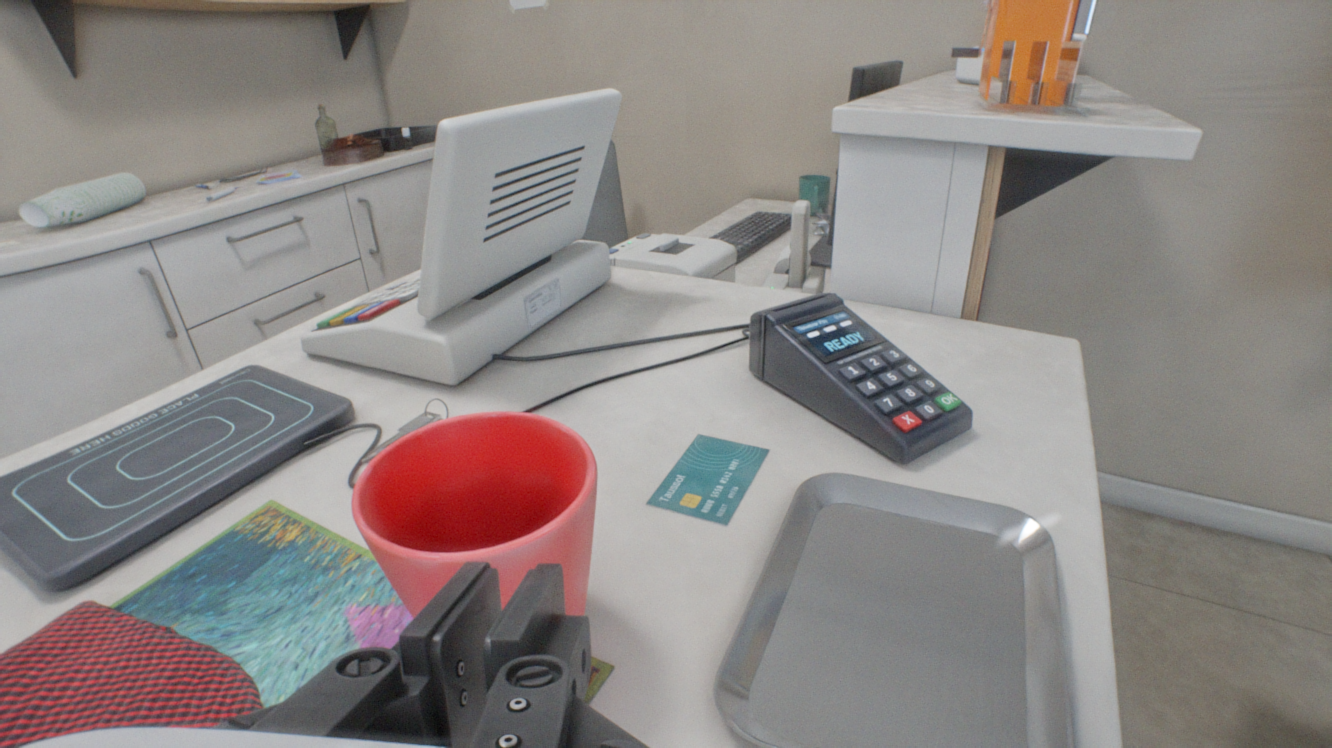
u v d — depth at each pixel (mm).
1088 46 1268
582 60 1847
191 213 1384
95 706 270
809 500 385
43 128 1440
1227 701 1170
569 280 668
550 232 643
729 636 313
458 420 315
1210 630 1315
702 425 481
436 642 110
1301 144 1186
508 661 107
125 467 429
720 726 270
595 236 1715
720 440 461
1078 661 284
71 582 342
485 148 469
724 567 355
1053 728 244
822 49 1531
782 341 490
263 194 1530
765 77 1632
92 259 1240
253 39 1806
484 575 139
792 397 511
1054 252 1497
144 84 1591
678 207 1941
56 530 369
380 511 280
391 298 614
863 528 370
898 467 426
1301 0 1104
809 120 1634
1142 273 1420
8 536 366
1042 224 1482
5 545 359
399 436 471
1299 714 1145
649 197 1970
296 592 342
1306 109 1161
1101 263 1455
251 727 83
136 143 1604
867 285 669
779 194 1773
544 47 1882
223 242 1479
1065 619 306
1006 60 569
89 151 1521
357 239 1839
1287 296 1304
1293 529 1502
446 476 319
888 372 461
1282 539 1524
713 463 438
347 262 1826
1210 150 1252
